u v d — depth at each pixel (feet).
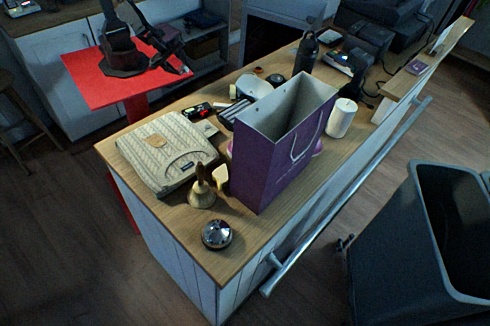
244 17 6.087
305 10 6.072
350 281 4.695
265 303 4.858
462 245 3.344
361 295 4.206
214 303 3.018
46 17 4.673
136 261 5.113
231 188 2.608
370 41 4.221
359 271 4.406
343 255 5.537
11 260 4.904
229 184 2.750
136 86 3.585
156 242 3.693
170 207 2.535
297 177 2.878
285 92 2.335
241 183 2.426
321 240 5.702
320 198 3.955
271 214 2.582
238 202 2.631
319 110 2.127
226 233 2.281
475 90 9.879
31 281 4.722
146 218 3.136
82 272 4.901
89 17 5.111
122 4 2.858
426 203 3.931
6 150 6.418
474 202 3.267
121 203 5.785
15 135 6.490
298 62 3.368
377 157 4.449
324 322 4.742
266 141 1.847
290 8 6.067
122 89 3.524
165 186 2.503
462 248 3.335
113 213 5.671
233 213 2.554
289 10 5.994
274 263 3.246
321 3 6.412
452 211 3.592
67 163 6.342
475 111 9.053
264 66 4.124
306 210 3.611
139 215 3.429
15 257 4.944
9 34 4.354
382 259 3.744
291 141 2.029
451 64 10.931
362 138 3.332
